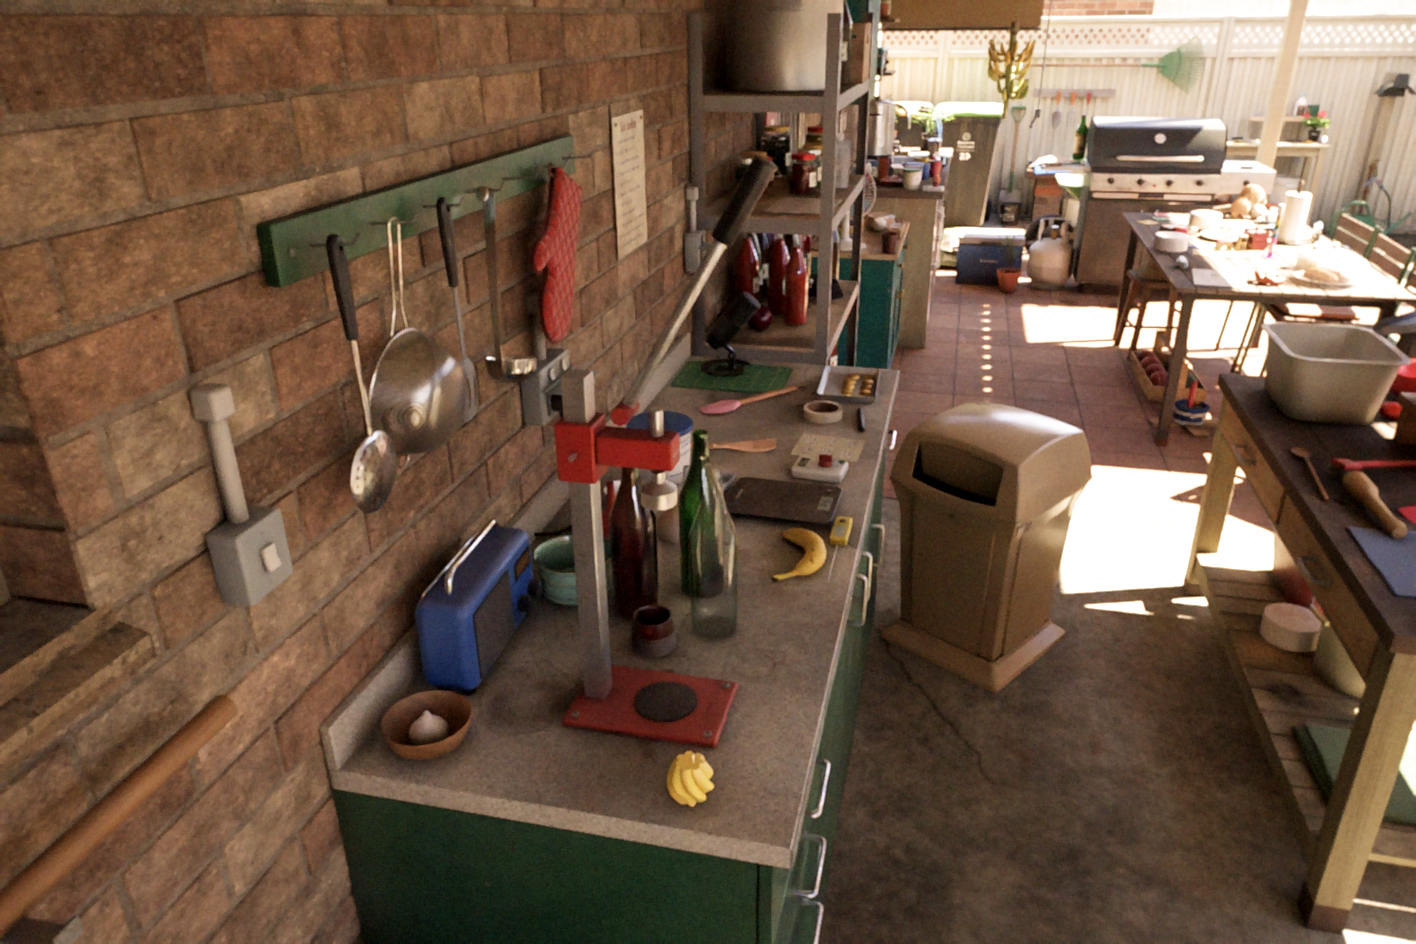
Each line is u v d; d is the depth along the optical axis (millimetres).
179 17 965
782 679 1486
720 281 3279
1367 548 2118
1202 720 2794
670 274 2694
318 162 1193
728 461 2213
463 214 1495
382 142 1315
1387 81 8475
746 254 3228
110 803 875
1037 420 2894
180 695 1047
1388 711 1918
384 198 1287
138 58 922
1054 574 3034
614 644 1571
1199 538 3301
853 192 3240
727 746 1351
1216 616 3053
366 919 1423
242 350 1087
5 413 856
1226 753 2670
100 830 857
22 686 861
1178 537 3764
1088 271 6898
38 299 843
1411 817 2207
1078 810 2481
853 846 2377
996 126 8660
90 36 871
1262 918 2187
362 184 1284
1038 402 5076
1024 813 2473
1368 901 2229
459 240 1539
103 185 896
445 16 1440
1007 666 2966
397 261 1376
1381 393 2695
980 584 2859
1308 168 8834
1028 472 2686
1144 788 2551
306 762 1276
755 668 1511
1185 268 4491
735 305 2678
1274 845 2377
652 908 1280
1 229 806
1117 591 3416
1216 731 2751
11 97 805
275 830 1227
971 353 5814
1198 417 4706
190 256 1004
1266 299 4213
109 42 890
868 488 2082
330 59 1191
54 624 907
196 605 1055
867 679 2971
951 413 2955
